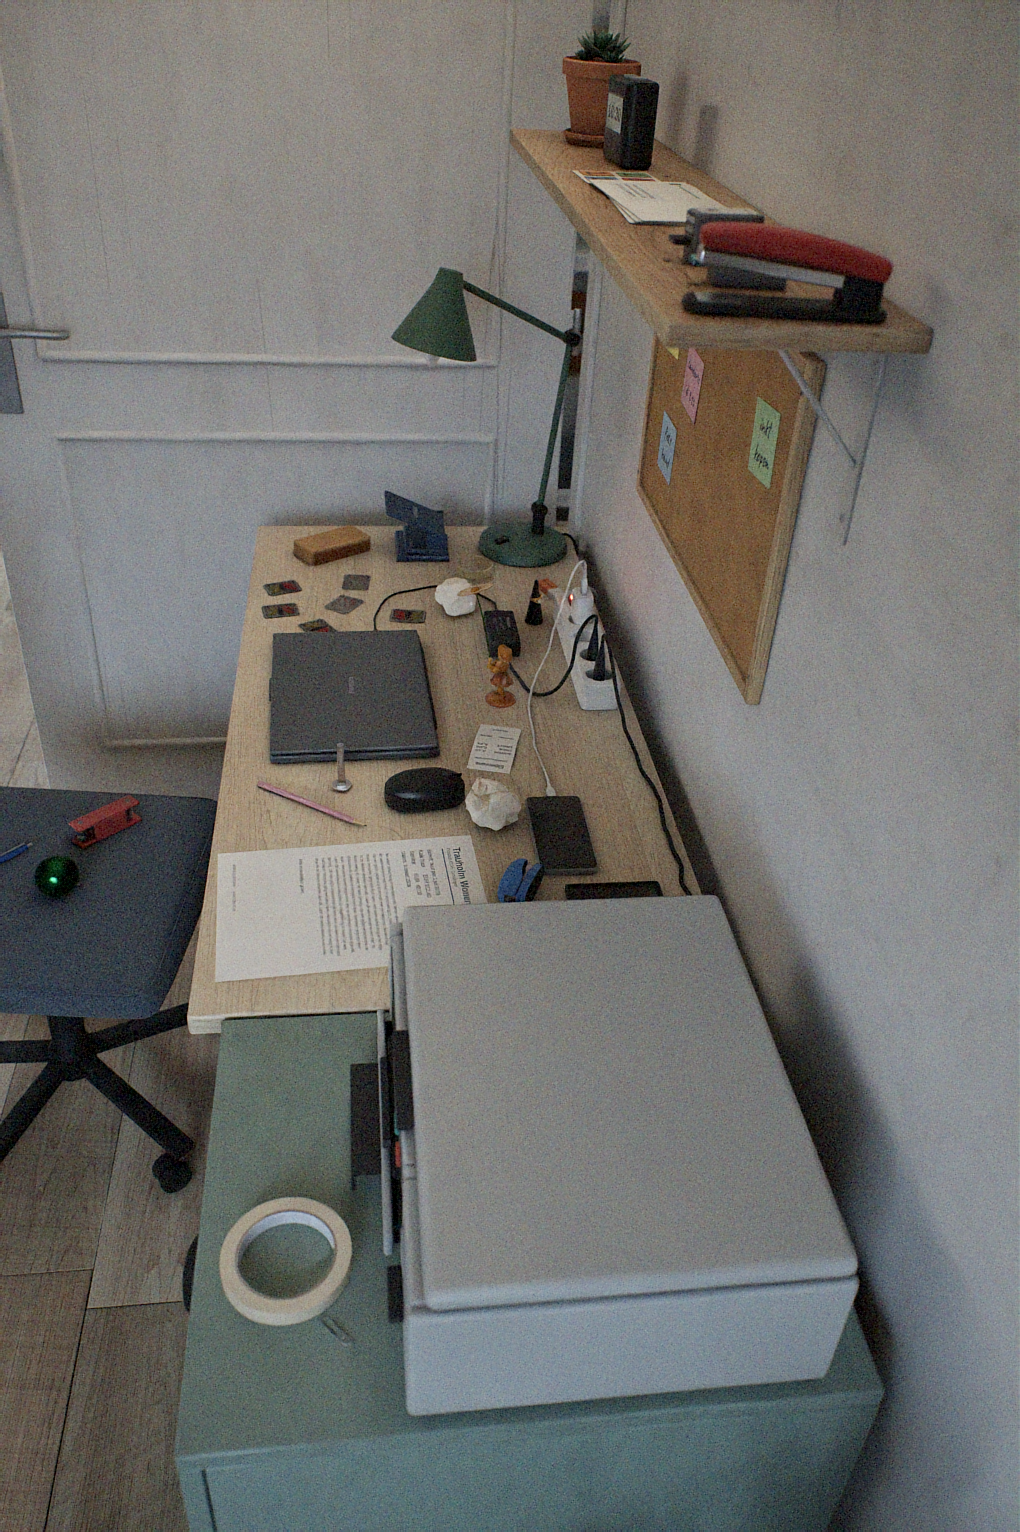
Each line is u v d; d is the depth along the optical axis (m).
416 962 1.056
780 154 1.186
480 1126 0.915
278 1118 1.099
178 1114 1.999
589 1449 0.916
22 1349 1.659
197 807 1.904
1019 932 0.784
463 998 1.024
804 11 1.115
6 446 2.147
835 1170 1.105
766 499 1.217
